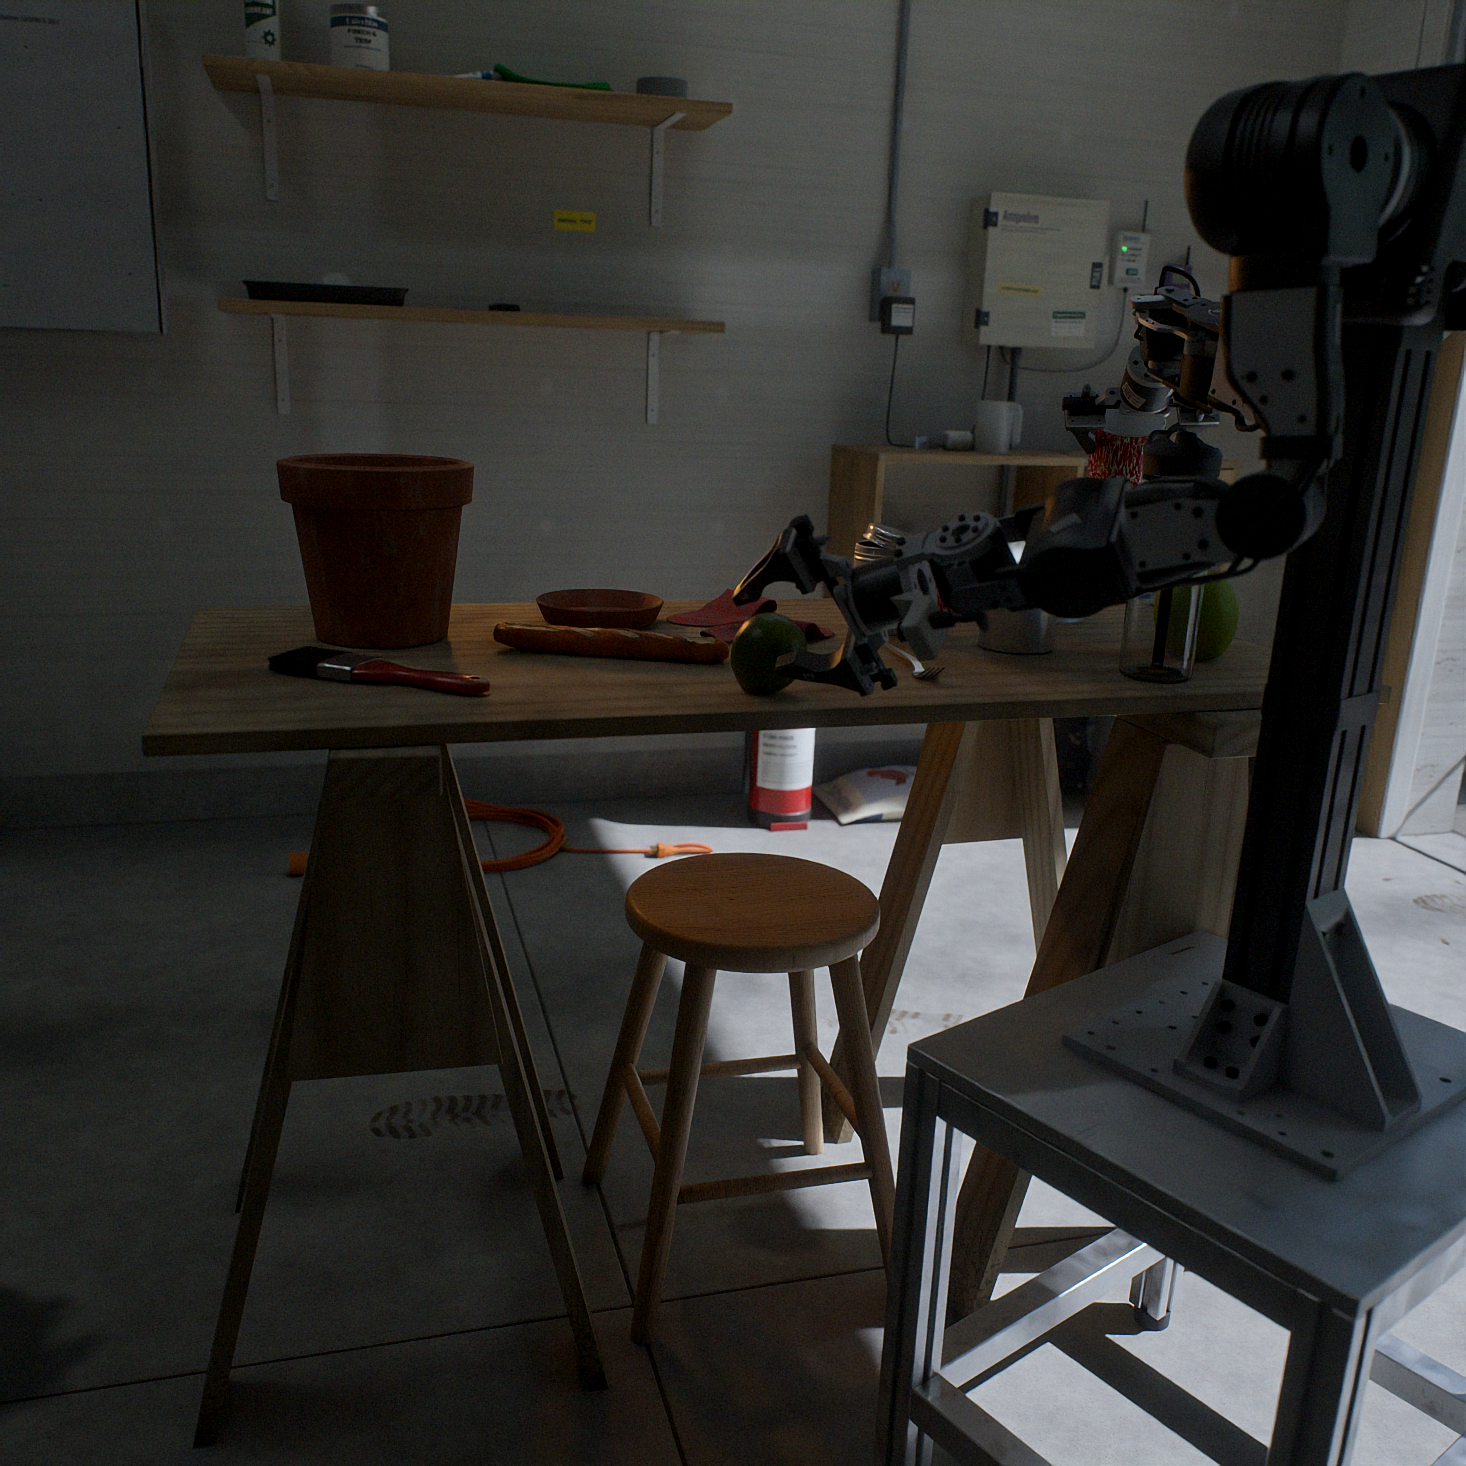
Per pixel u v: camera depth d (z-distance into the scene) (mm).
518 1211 1678
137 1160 1753
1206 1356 1473
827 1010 2234
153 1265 1555
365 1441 1315
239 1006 2172
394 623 1367
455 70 2743
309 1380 1390
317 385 2837
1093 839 1443
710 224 2962
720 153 2926
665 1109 1447
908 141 3028
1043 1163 1055
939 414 3225
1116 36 3089
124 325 2596
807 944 1406
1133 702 1296
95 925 2453
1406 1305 918
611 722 1150
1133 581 958
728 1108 1929
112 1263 1555
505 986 1654
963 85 3026
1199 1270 952
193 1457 1289
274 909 2552
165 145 2643
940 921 2613
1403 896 2833
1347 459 979
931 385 3200
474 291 2869
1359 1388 894
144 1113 1861
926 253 3109
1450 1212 950
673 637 1365
